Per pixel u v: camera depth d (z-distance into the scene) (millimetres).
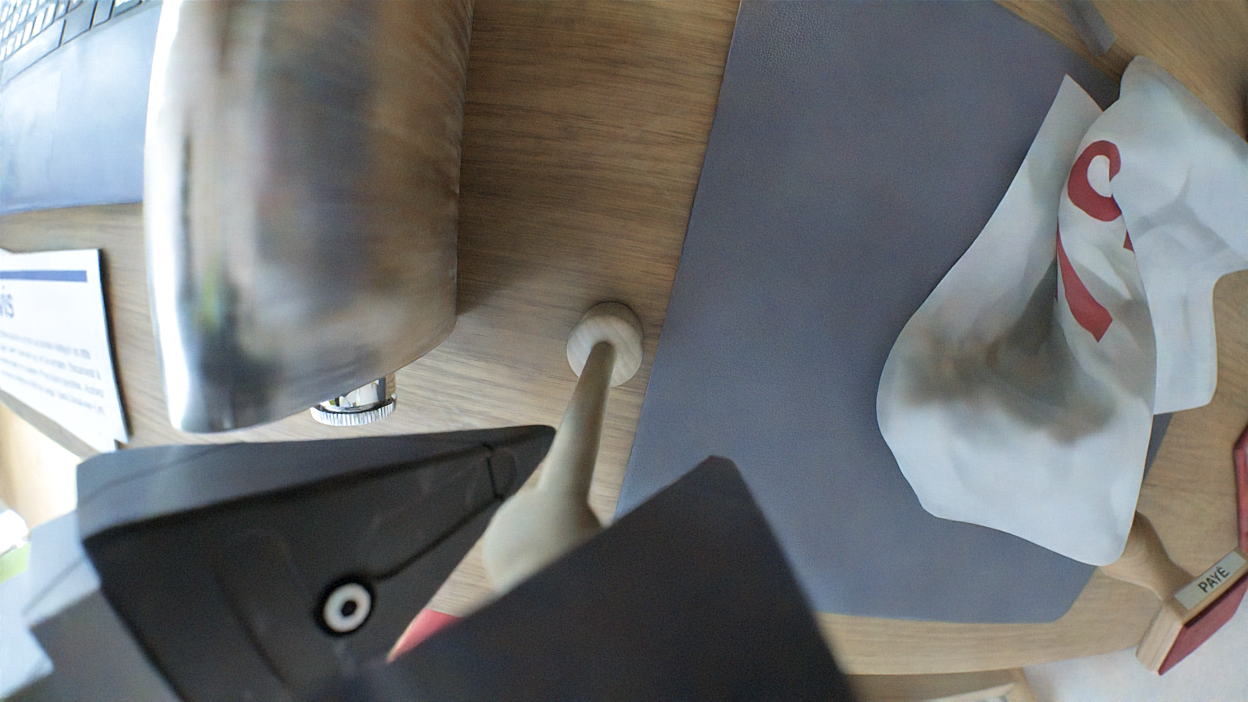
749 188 125
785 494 152
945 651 176
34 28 97
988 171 117
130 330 156
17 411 184
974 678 330
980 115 113
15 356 165
